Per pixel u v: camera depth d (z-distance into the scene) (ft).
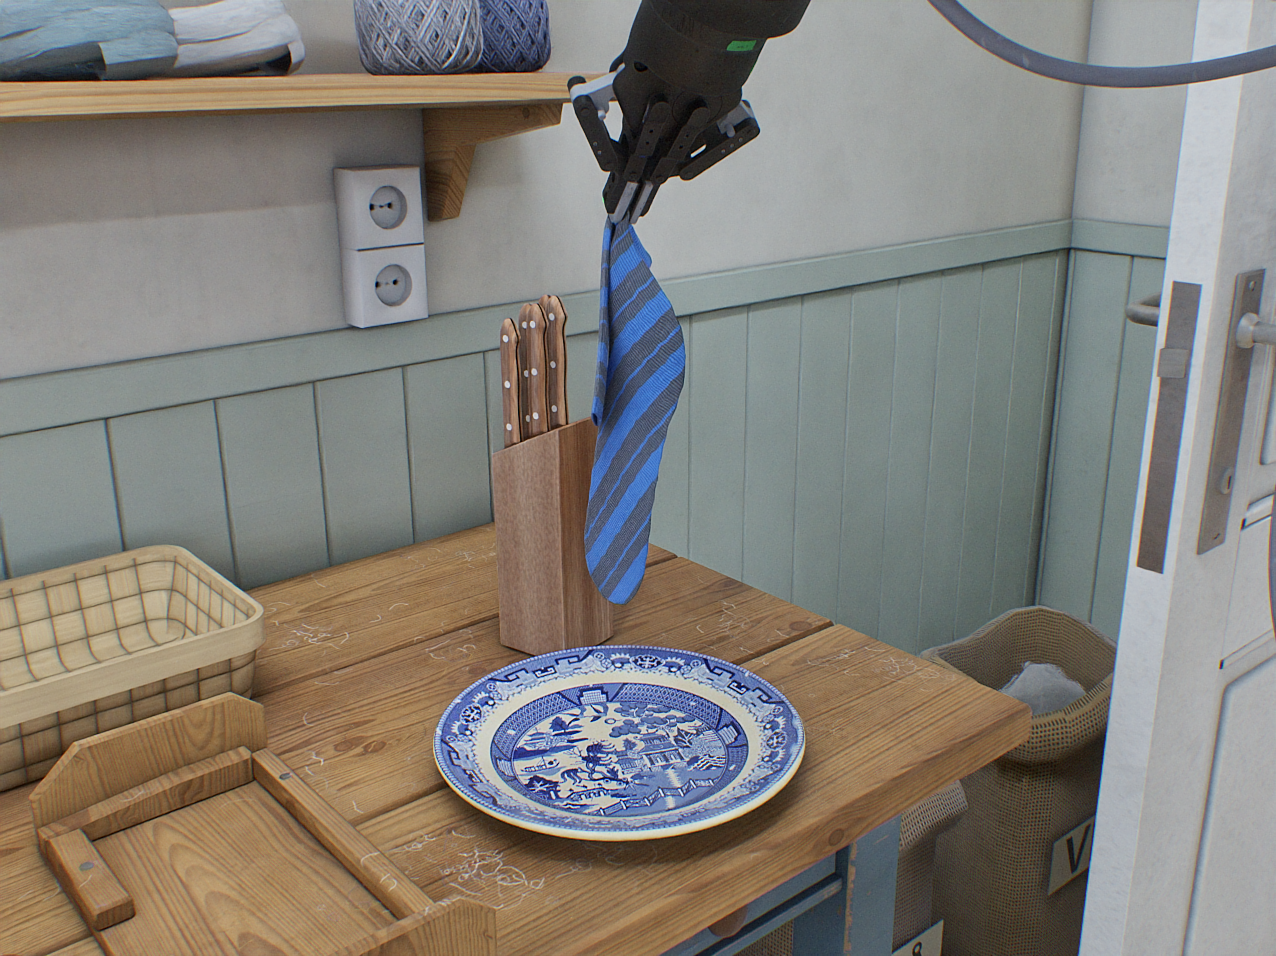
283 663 3.338
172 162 3.411
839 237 5.216
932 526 6.152
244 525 3.800
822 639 3.447
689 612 3.623
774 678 3.233
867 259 5.318
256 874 2.430
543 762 2.820
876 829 3.220
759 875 2.524
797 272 5.060
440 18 3.118
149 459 3.564
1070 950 5.642
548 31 3.605
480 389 4.237
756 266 4.924
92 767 2.550
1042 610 5.910
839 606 5.819
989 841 5.386
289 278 3.706
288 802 2.611
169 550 3.464
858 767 2.825
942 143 5.504
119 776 2.592
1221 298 3.057
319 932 2.266
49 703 2.724
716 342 4.901
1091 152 6.146
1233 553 3.462
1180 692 3.454
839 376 5.428
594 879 2.448
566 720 2.998
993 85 5.638
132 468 3.539
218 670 2.987
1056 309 6.407
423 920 2.007
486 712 2.945
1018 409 6.400
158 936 2.260
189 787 2.643
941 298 5.770
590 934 2.294
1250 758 3.961
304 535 3.939
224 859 2.476
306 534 3.943
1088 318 6.342
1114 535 6.482
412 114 3.836
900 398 5.743
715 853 2.524
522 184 4.151
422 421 4.119
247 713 2.749
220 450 3.703
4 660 3.252
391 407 4.031
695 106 2.471
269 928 2.278
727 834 2.585
